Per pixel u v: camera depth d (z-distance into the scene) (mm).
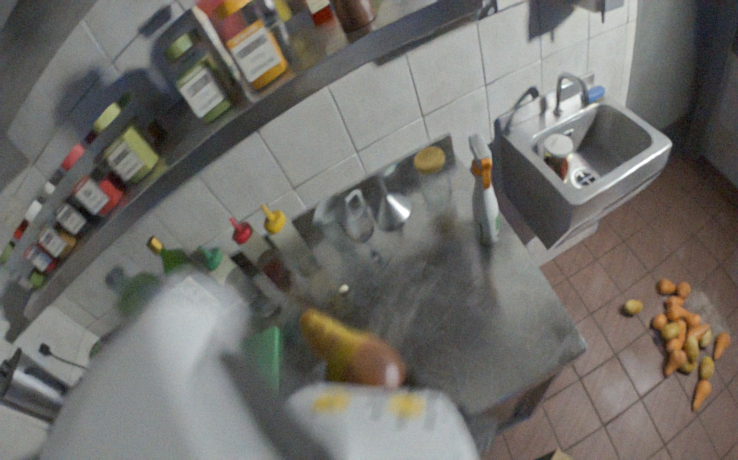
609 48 704
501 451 1028
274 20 457
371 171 836
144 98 563
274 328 714
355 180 844
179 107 595
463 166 783
